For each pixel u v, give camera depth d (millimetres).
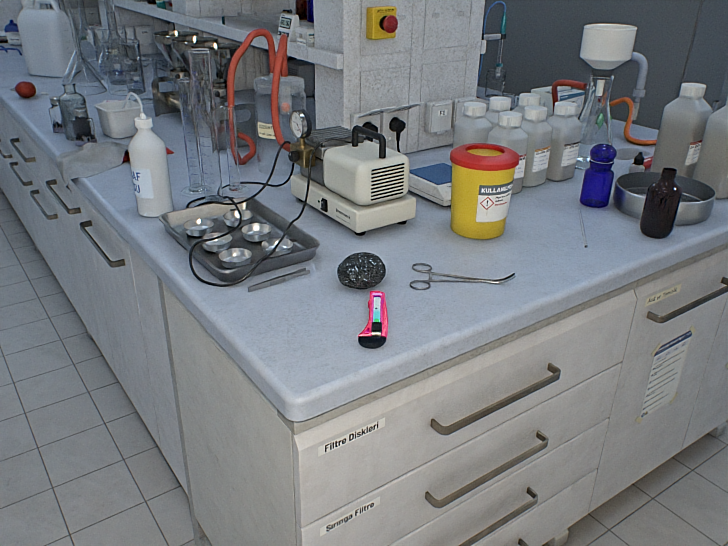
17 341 2559
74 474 1936
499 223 1303
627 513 1835
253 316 1030
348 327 1005
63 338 2582
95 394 2271
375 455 1039
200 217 1371
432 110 1784
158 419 1721
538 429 1314
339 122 1677
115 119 1876
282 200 1487
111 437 2079
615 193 1466
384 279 1149
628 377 1461
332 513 1035
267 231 1310
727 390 1856
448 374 1083
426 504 1180
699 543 1750
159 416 1701
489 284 1137
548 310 1105
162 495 1867
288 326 1005
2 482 1907
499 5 2674
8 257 3216
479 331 1015
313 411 868
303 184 1426
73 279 2318
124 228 1352
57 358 2460
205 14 2350
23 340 2566
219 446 1264
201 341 1189
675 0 2092
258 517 1169
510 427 1248
